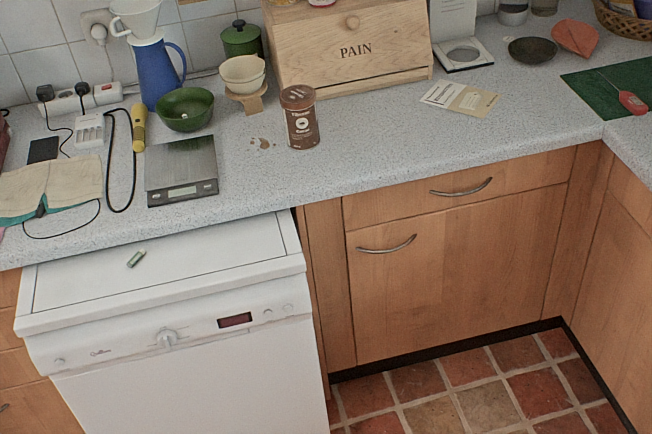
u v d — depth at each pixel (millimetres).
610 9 1895
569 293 1997
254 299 1410
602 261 1764
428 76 1758
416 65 1715
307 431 1837
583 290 1905
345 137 1607
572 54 1798
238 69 1734
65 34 1754
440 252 1762
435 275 1820
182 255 1428
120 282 1385
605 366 1875
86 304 1346
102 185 1545
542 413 2004
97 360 1409
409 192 1594
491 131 1574
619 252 1671
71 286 1389
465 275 1850
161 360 1497
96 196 1507
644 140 1500
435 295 1877
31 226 1464
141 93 1752
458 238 1742
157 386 1555
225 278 1366
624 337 1738
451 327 1997
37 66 1792
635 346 1694
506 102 1657
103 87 1802
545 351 2167
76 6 1713
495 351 2181
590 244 1809
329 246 1651
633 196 1557
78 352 1383
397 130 1610
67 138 1703
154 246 1457
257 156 1582
